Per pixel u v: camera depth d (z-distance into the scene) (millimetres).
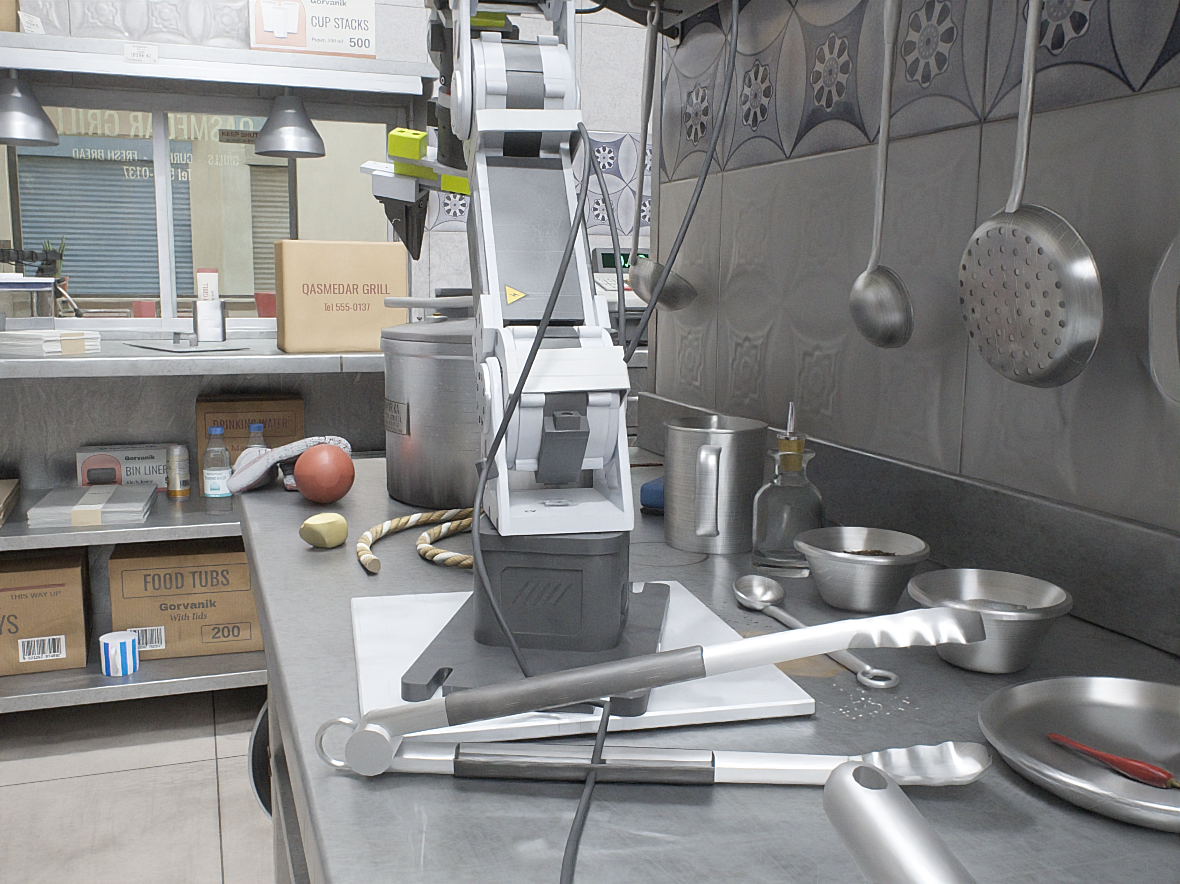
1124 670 650
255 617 2643
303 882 1051
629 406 2707
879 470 959
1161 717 572
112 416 2875
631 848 441
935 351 924
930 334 929
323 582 817
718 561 890
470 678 569
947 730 560
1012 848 444
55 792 2288
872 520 972
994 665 635
